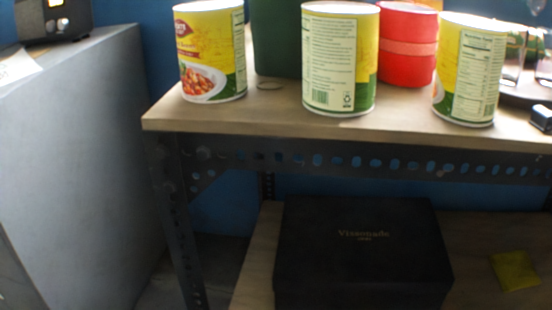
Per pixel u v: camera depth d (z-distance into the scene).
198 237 1.261
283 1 0.414
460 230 0.924
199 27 0.364
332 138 0.353
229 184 1.156
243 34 0.397
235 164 0.388
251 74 0.485
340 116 0.362
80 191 0.751
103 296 0.830
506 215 0.951
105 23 0.966
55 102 0.650
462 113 0.337
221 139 0.376
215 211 1.221
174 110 0.394
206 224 1.258
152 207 1.110
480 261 0.813
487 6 0.752
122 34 0.869
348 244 0.757
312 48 0.345
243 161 0.384
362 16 0.316
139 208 1.028
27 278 0.580
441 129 0.334
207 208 1.221
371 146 0.349
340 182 1.079
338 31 0.323
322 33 0.330
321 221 0.826
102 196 0.839
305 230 0.803
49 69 0.620
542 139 0.310
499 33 0.290
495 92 0.323
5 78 0.599
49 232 0.643
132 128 0.969
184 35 0.375
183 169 0.406
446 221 0.963
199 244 1.230
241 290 0.809
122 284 0.927
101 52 0.790
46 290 0.618
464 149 0.331
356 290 0.670
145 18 0.941
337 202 0.883
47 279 0.625
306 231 0.800
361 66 0.340
